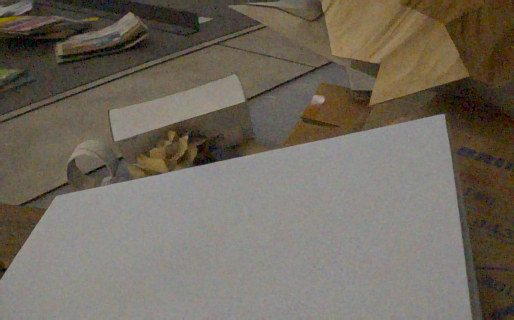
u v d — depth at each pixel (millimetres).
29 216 595
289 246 256
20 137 1136
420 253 225
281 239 262
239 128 955
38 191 938
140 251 293
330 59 537
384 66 386
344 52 430
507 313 251
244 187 308
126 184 357
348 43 432
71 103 1287
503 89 470
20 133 1154
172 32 1743
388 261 228
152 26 1815
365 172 281
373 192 267
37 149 1082
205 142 903
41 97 1318
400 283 216
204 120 908
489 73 388
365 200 264
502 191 353
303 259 246
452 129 442
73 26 1809
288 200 285
